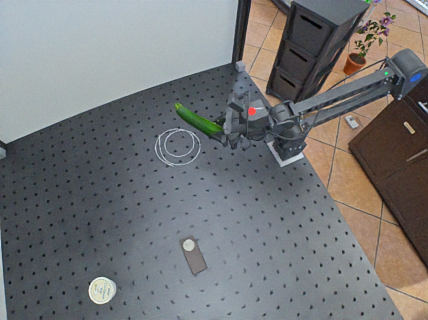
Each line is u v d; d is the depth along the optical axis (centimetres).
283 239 78.4
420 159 114.3
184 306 70.0
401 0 272.8
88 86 92.5
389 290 128.9
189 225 81.1
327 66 167.5
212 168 90.1
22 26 61.6
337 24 110.6
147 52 90.4
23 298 70.3
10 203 84.9
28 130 97.1
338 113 70.2
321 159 168.6
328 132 178.7
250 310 69.2
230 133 70.2
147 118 100.6
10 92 77.8
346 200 154.8
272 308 69.2
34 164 92.2
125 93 105.0
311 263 74.7
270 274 73.7
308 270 74.7
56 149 95.1
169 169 90.2
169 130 97.5
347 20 112.9
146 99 105.2
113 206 84.3
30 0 57.0
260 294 71.1
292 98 176.4
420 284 129.4
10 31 61.2
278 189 87.4
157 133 97.2
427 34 239.8
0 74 70.5
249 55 216.9
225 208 83.5
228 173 89.2
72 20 66.9
